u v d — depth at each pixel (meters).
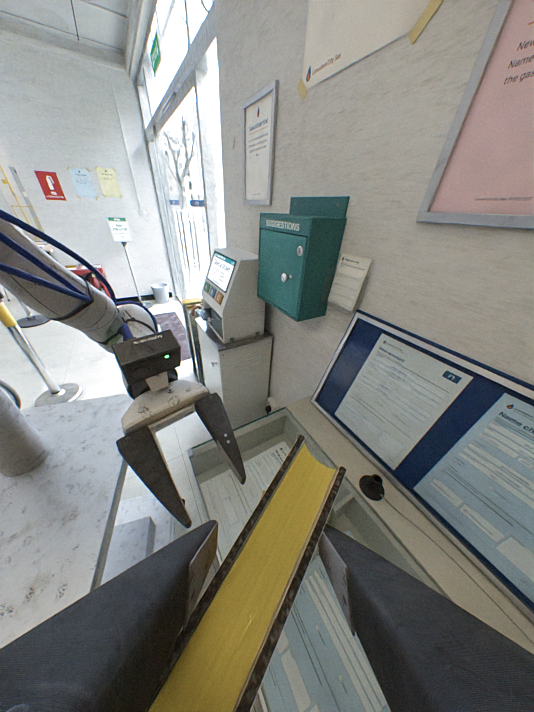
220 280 0.977
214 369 1.167
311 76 0.604
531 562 0.385
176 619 0.078
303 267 0.640
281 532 0.128
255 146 0.878
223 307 0.933
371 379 0.617
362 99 0.511
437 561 0.445
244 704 0.087
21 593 0.364
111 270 3.367
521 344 0.390
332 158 0.611
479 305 0.424
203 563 0.108
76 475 0.520
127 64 2.367
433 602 0.068
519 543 0.396
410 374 0.539
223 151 1.117
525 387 0.393
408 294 0.529
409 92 0.436
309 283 0.670
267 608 0.107
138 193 3.078
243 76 0.845
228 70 0.916
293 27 0.616
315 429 0.698
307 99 0.633
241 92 0.879
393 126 0.472
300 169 0.718
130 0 1.773
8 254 0.232
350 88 0.527
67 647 0.052
